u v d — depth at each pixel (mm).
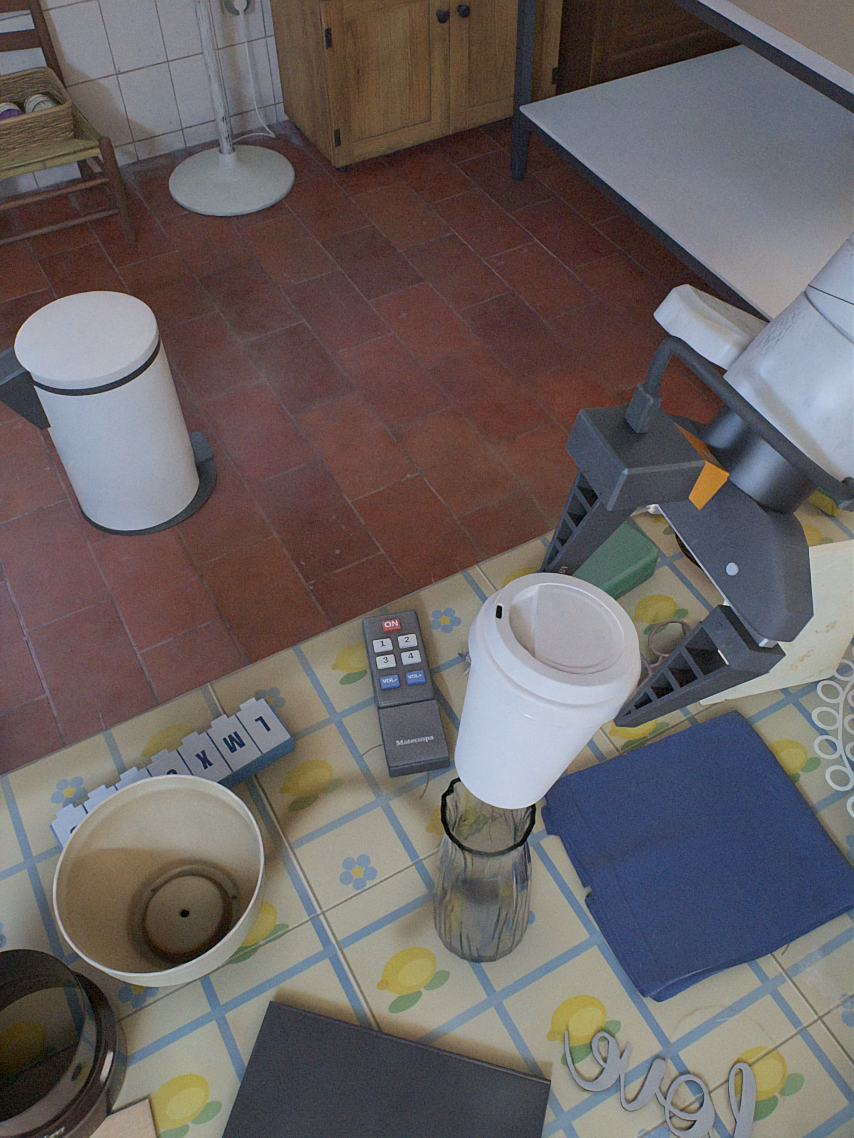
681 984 826
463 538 2128
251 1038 811
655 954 840
